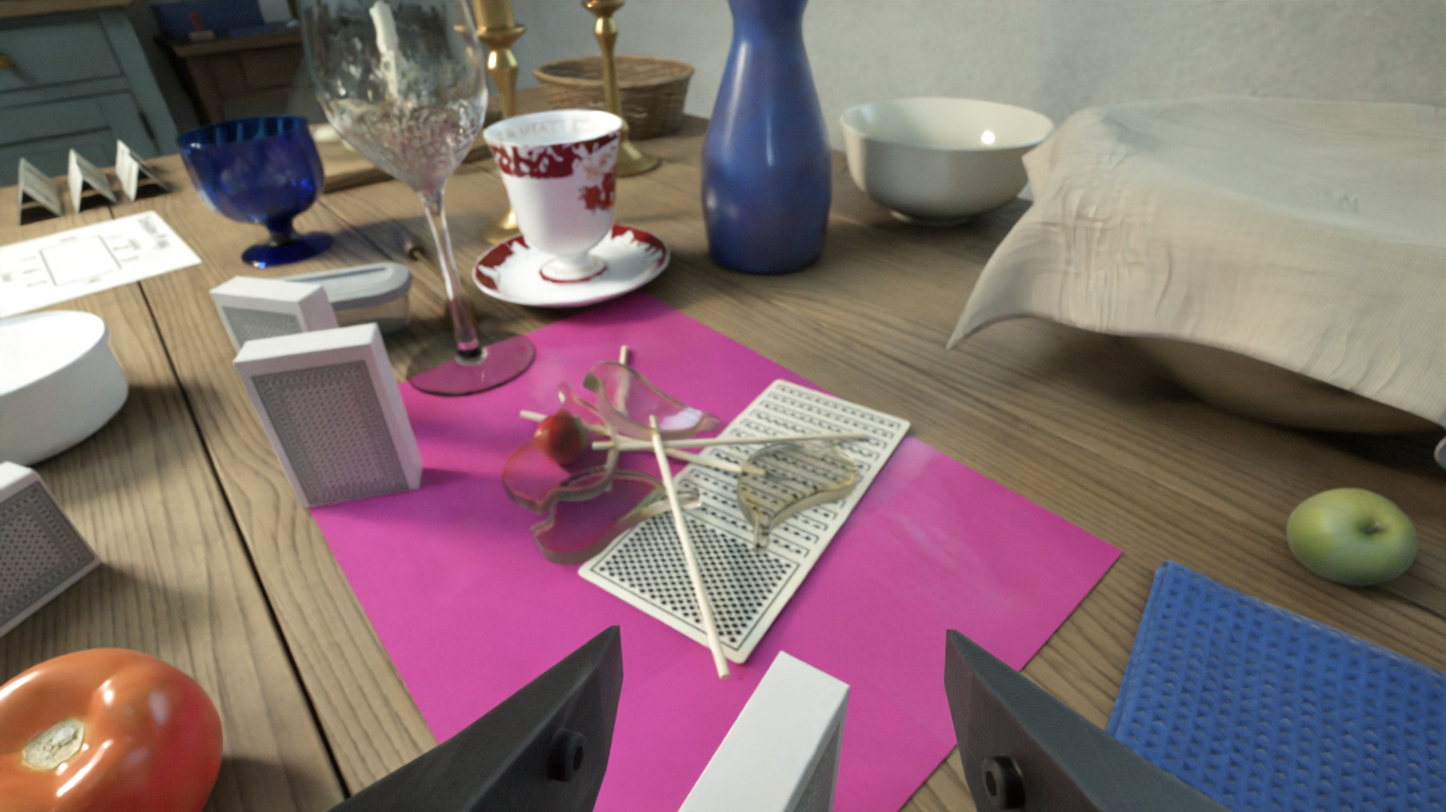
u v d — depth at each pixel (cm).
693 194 75.6
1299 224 28.7
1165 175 34.2
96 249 68.7
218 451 41.0
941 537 33.4
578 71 107.1
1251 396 34.6
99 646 29.9
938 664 27.8
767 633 29.3
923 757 24.8
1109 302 34.6
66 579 32.4
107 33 171.4
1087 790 7.2
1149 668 26.5
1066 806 7.6
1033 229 36.8
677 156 87.8
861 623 29.6
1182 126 44.4
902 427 40.1
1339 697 25.4
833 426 40.4
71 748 20.8
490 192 78.7
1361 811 22.3
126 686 21.5
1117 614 29.5
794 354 47.8
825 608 30.3
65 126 173.1
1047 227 36.4
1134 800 7.0
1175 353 36.2
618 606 30.7
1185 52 89.9
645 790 24.2
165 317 55.8
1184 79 91.0
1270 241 28.9
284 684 28.1
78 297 59.6
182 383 47.5
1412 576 30.6
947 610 29.9
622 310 53.7
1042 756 8.0
